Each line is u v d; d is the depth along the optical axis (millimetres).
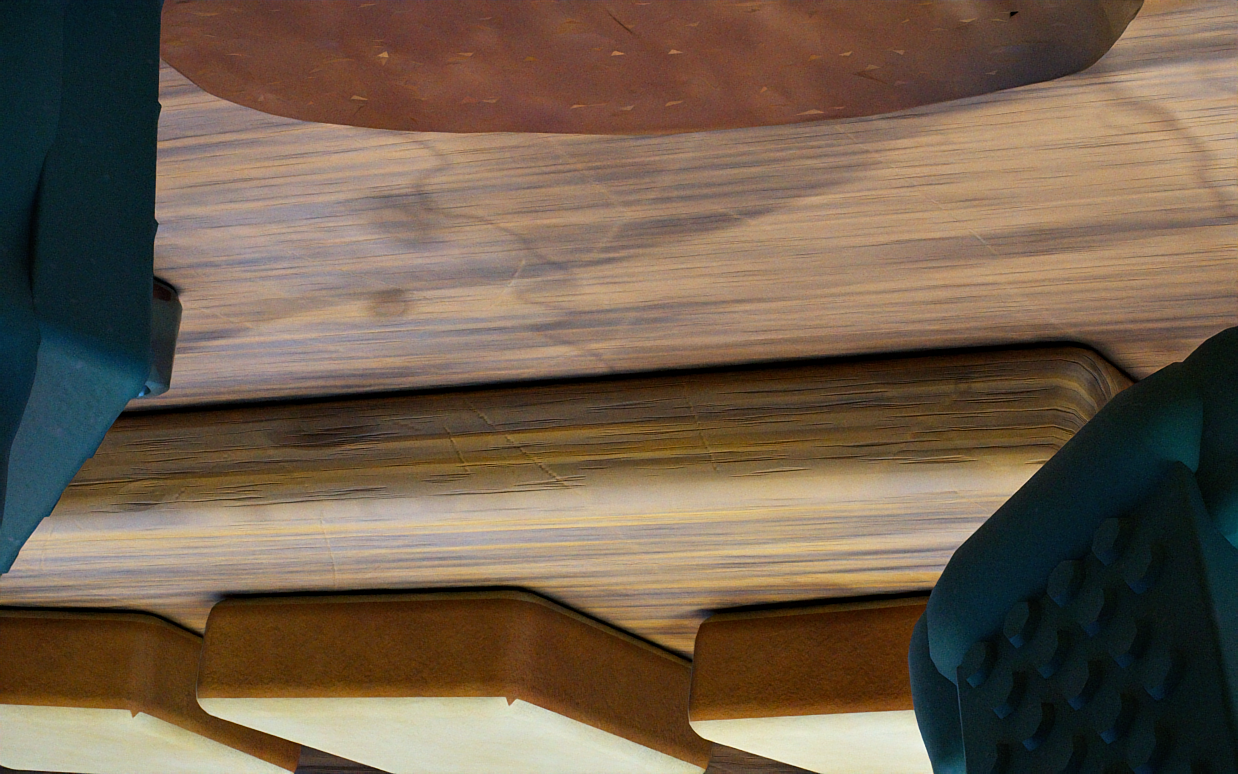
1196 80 231
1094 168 251
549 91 210
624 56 203
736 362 318
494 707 364
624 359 322
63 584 400
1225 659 153
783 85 203
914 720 341
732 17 194
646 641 393
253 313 321
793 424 311
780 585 351
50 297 117
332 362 336
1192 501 163
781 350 312
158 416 365
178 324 313
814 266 285
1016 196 260
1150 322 290
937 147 251
